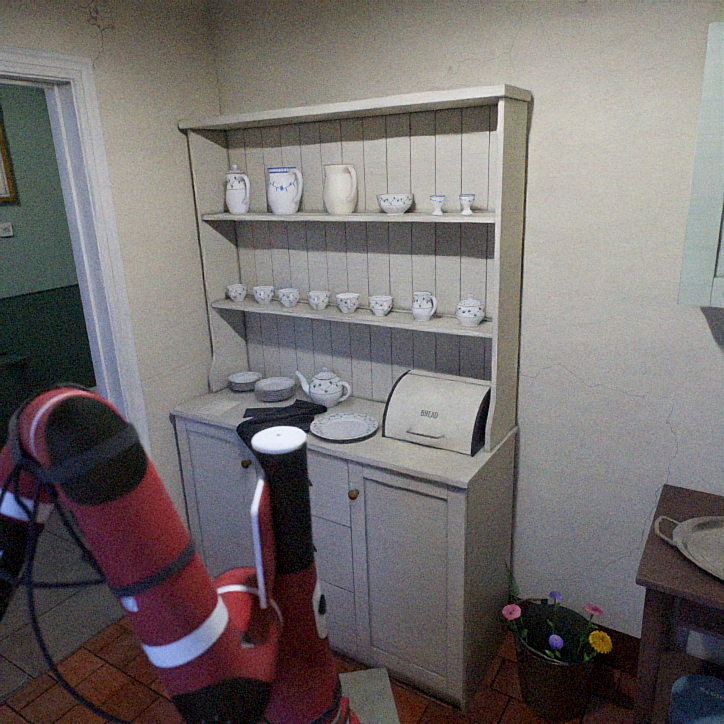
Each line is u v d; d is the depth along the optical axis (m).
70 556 2.964
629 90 1.676
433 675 2.027
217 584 0.951
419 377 2.094
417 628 2.018
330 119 2.126
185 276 2.413
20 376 3.763
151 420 2.359
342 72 2.123
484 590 2.037
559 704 1.946
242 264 2.556
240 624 0.855
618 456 1.968
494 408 1.893
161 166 2.251
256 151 2.358
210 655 0.749
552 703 1.949
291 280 2.438
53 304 4.415
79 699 0.723
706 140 1.361
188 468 2.440
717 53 1.309
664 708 1.759
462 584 1.858
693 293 1.457
